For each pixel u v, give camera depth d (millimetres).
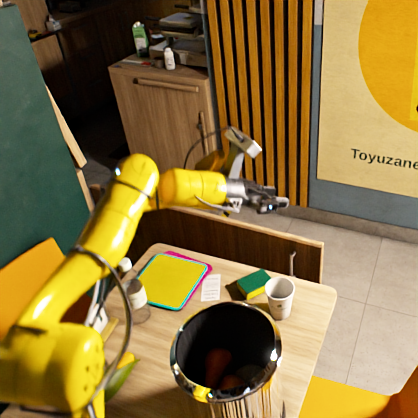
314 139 2469
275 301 1218
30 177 1407
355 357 2007
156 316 1291
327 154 2485
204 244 1651
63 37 3566
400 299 2291
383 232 2676
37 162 1422
